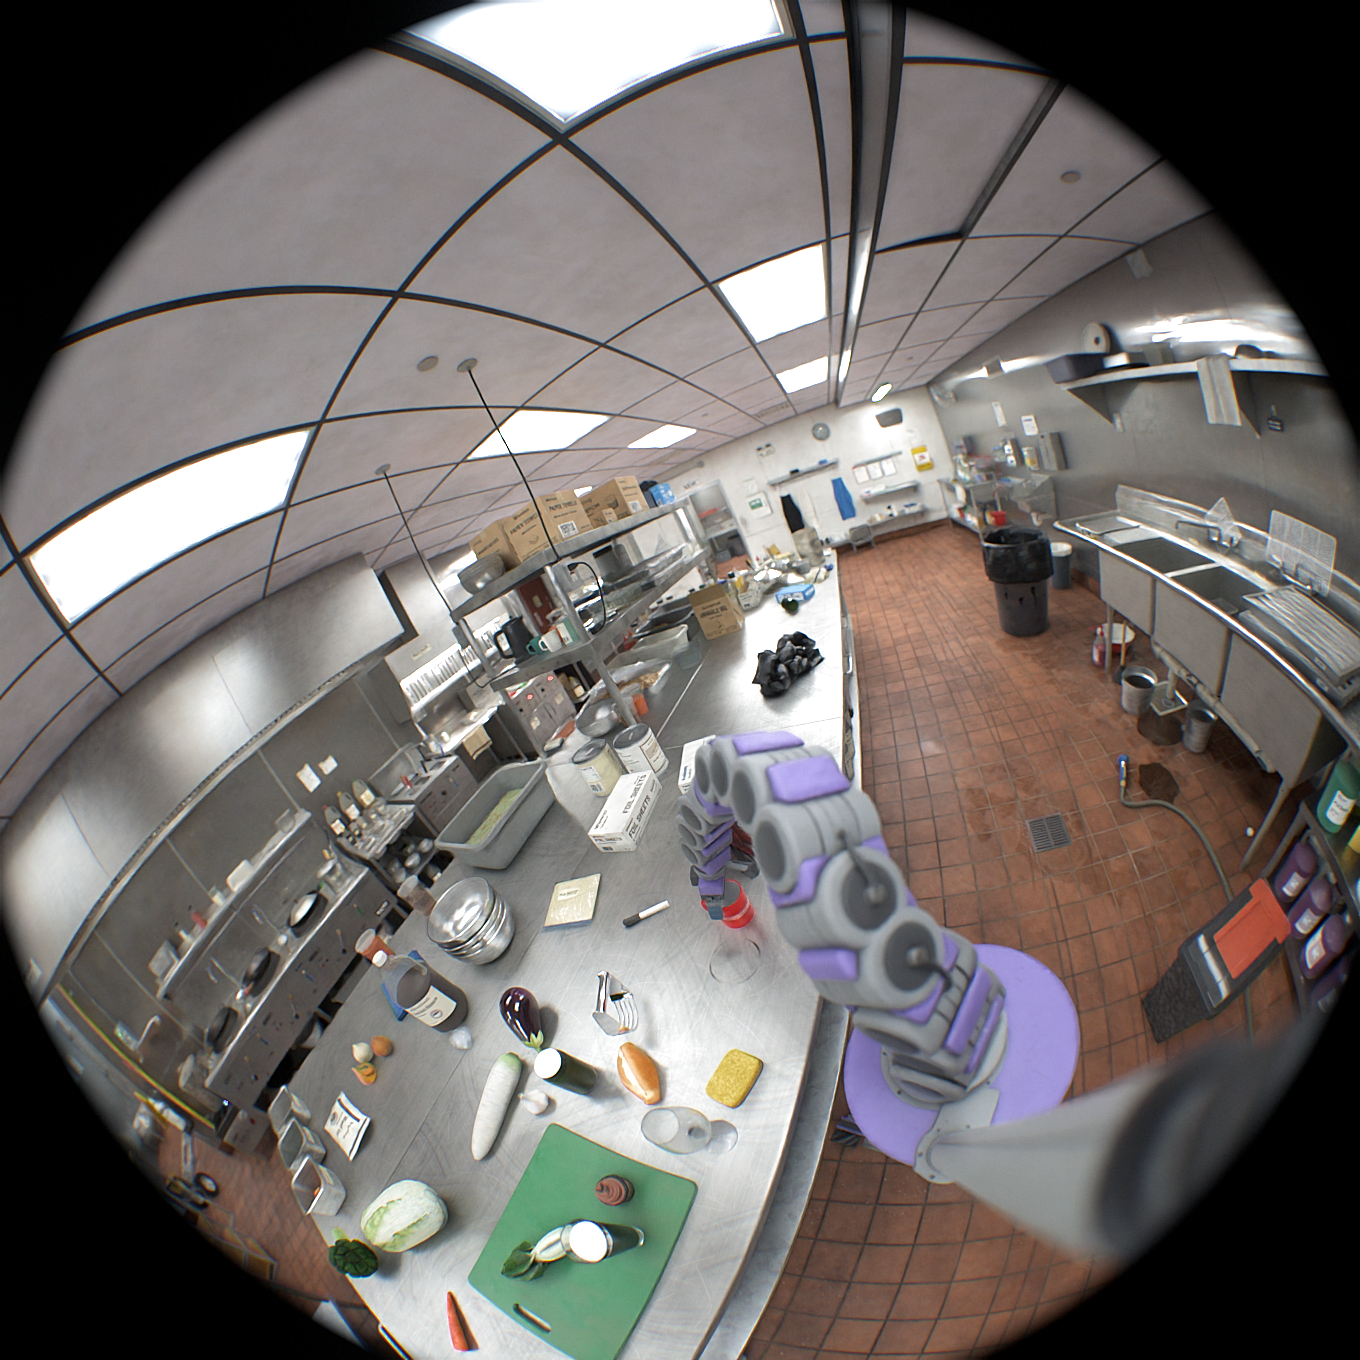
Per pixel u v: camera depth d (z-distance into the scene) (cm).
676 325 157.7
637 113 23.3
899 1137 25.5
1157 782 106.0
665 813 133.7
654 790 141.7
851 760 210.7
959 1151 10.9
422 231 38.7
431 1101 56.4
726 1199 31.3
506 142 22.6
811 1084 84.8
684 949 84.2
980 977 26.0
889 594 449.6
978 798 172.6
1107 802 121.3
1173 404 66.1
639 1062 57.4
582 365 166.2
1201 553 88.0
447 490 243.2
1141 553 134.3
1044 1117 5.1
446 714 404.0
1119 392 107.4
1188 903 59.0
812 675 171.7
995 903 124.2
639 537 832.0
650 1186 35.3
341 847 267.8
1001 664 246.8
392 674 307.8
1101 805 122.7
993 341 226.6
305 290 31.8
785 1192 54.4
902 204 55.5
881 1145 25.6
